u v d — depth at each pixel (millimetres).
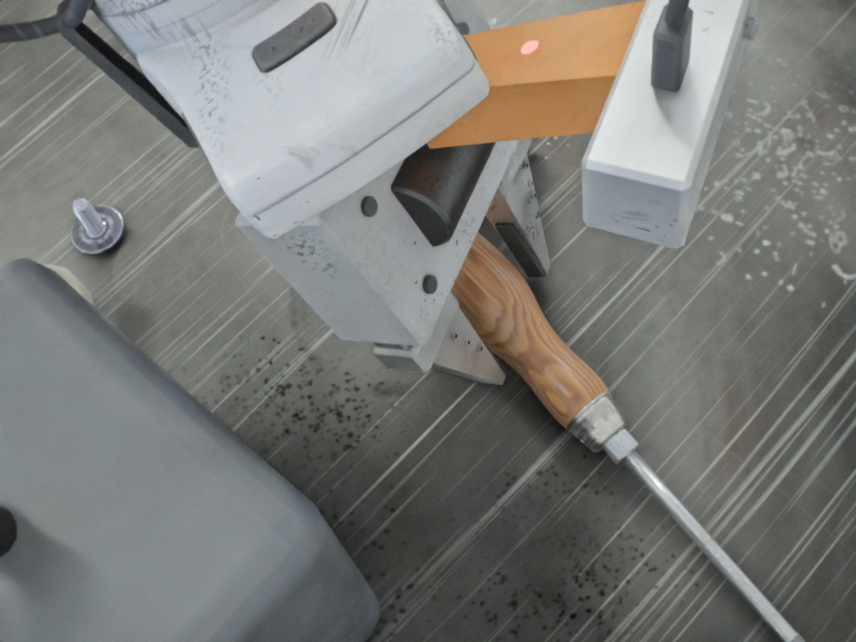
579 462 381
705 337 399
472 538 372
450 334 351
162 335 417
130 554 240
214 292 424
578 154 440
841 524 362
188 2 240
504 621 358
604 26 259
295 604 250
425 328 321
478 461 384
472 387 397
